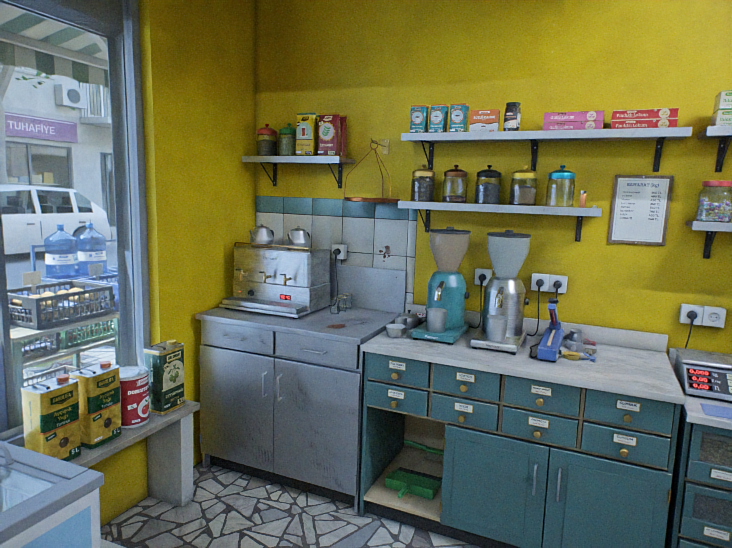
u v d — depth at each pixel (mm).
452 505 2314
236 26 2945
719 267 2318
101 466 2383
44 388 1926
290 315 2712
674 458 1956
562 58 2461
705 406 1957
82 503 1233
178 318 2732
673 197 2353
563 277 2537
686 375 2097
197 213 2789
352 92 2902
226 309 2893
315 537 2379
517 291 2406
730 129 2057
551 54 2478
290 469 2676
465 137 2464
